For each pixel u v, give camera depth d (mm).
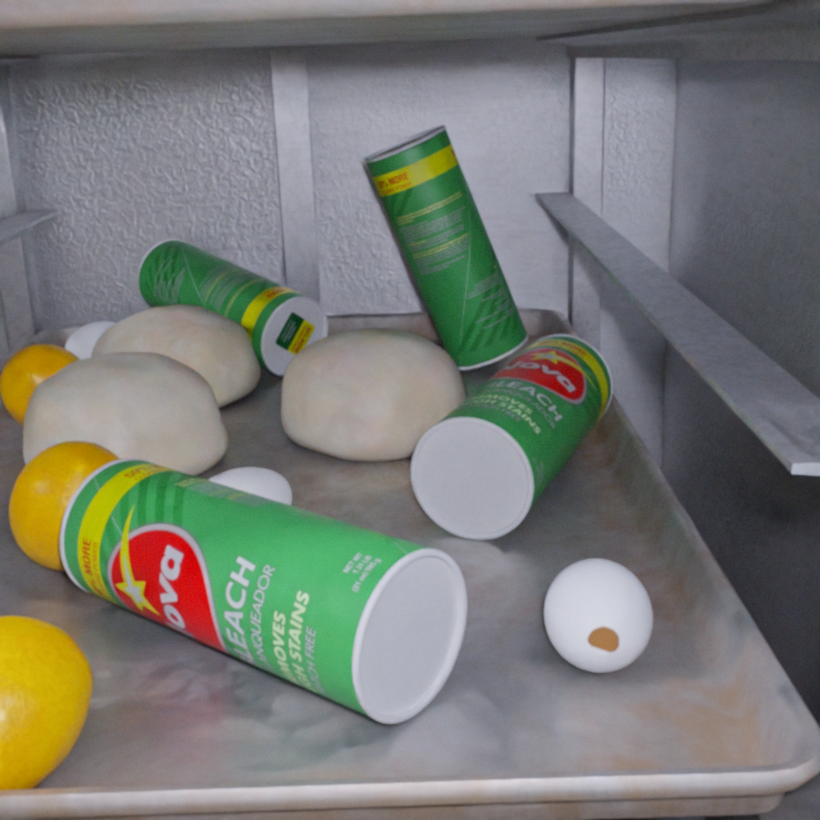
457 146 959
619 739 397
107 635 483
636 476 606
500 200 973
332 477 656
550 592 440
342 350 687
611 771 342
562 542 558
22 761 352
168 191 970
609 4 285
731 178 787
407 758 391
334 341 701
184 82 941
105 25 303
